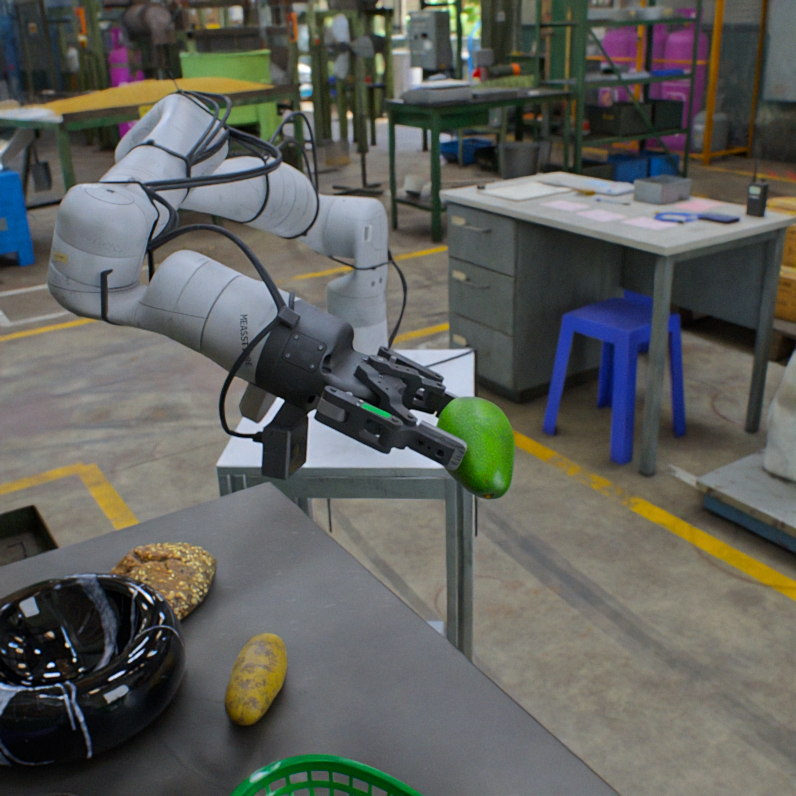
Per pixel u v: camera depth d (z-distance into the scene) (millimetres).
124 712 705
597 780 678
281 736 731
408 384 704
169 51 9197
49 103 6272
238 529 1026
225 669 808
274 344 656
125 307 695
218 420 3369
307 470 1280
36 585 819
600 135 6423
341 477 1283
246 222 1126
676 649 2101
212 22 13201
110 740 703
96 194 681
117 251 687
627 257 3423
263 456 702
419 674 793
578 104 5981
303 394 661
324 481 1287
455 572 1329
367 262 1344
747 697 1948
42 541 1759
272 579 933
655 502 2715
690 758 1797
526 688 2000
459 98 5510
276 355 657
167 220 807
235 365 663
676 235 2656
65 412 3486
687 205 3025
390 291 4807
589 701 1956
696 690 1974
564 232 3242
